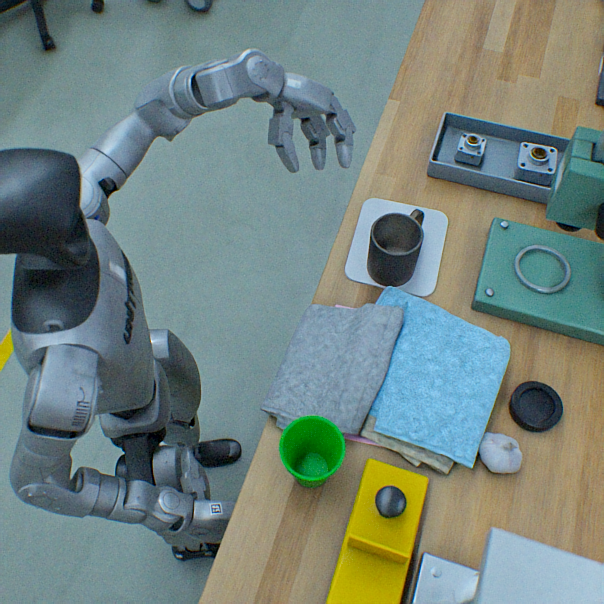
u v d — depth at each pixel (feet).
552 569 1.958
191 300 6.871
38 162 2.141
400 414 2.976
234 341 6.613
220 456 5.910
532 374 3.248
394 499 2.696
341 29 9.031
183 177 7.737
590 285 3.368
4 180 2.077
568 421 3.121
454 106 4.207
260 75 2.758
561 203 2.804
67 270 2.536
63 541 5.665
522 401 3.129
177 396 4.411
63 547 5.640
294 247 7.184
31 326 2.518
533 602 1.914
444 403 2.958
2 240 2.124
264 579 2.798
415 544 2.855
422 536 2.871
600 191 2.678
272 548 2.862
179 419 4.850
